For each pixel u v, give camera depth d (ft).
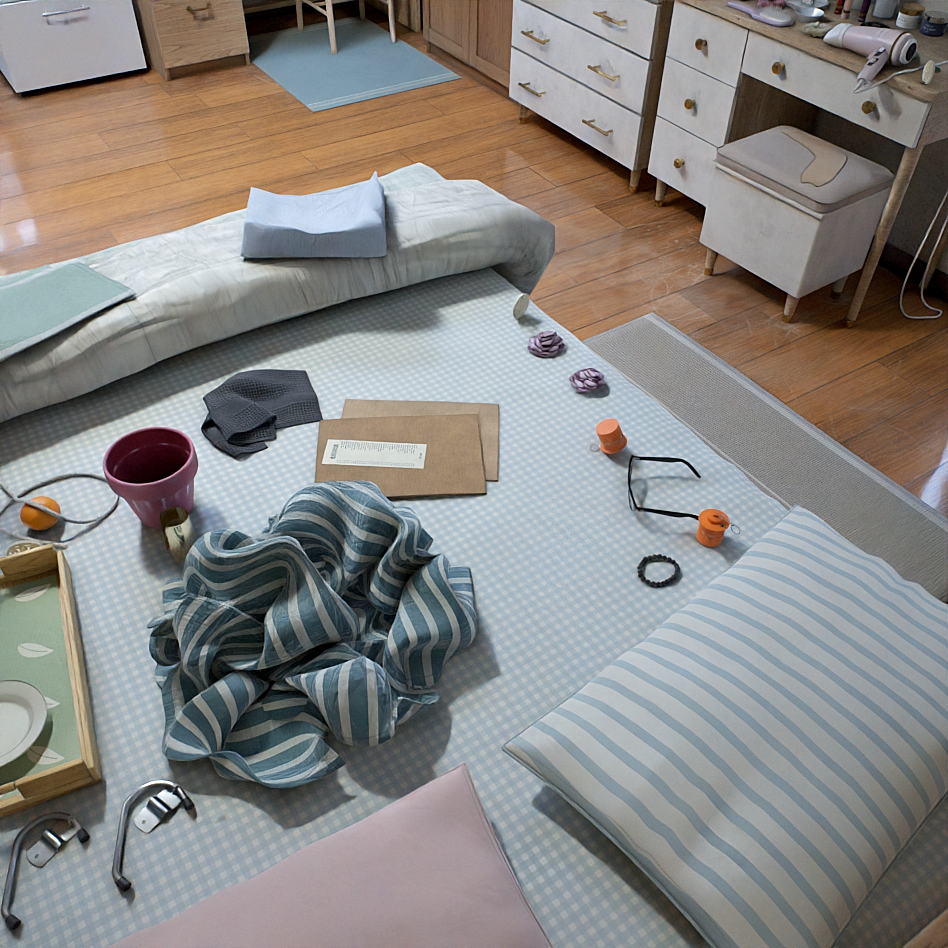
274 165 11.880
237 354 6.040
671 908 3.509
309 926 3.053
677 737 3.583
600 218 10.955
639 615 4.518
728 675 3.771
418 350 6.083
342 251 6.056
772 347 9.097
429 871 3.247
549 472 5.247
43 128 12.623
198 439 5.425
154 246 6.157
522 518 4.983
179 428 5.498
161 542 4.835
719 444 8.004
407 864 3.264
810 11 8.849
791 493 7.573
